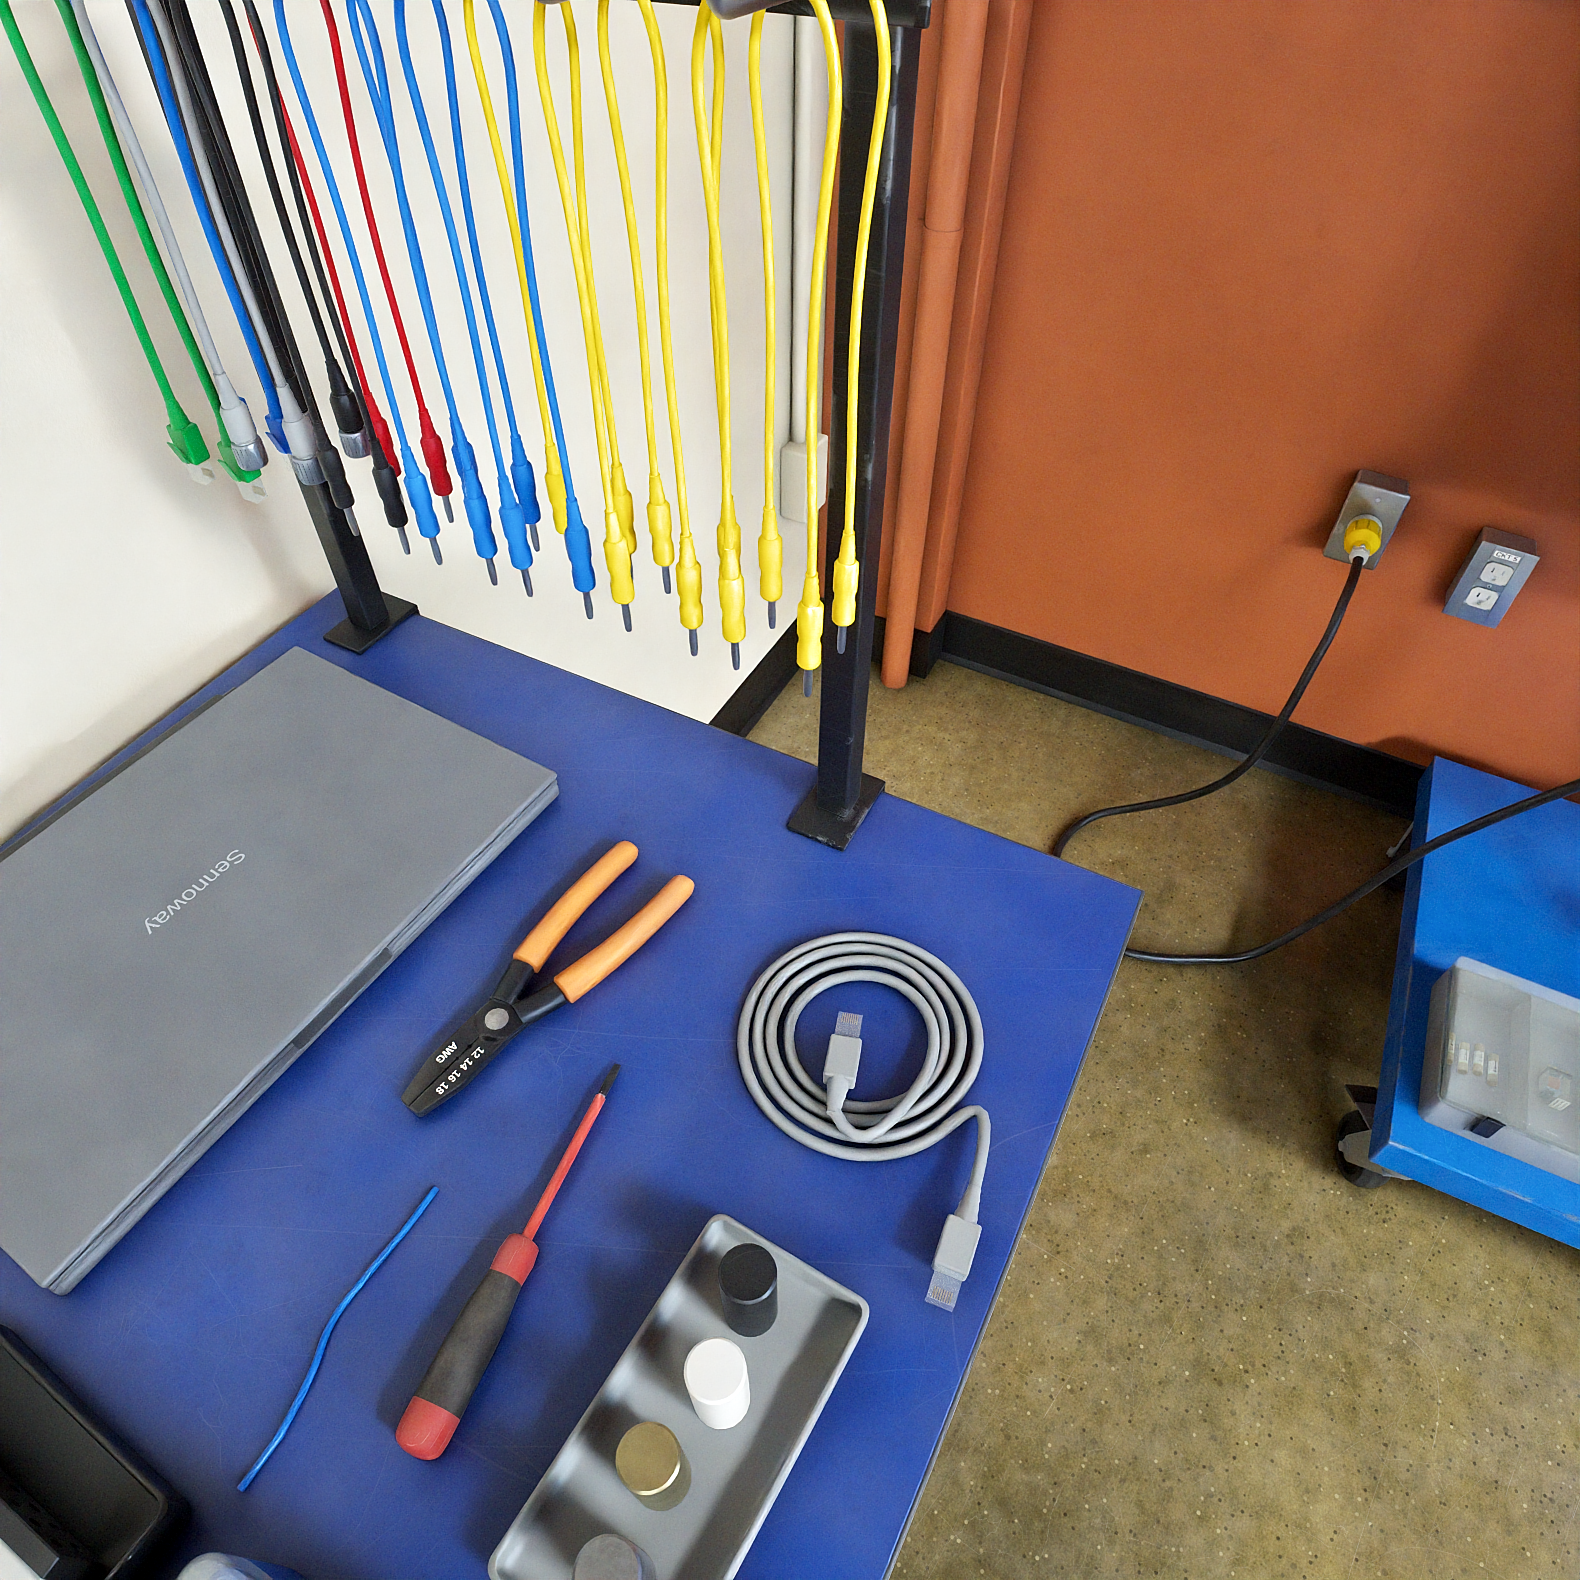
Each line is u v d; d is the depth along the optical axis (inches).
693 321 44.19
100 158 20.70
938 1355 15.45
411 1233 16.67
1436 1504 37.51
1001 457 59.61
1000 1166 17.51
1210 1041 51.56
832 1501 14.11
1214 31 41.04
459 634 27.37
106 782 22.55
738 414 50.98
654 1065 18.81
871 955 20.16
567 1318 15.80
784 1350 15.40
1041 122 46.65
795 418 56.01
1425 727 57.79
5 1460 14.07
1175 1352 41.60
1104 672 66.21
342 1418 14.75
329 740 23.43
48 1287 15.39
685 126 38.54
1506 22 36.20
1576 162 37.97
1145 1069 50.52
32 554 22.59
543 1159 17.57
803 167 46.39
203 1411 14.75
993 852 22.27
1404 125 40.03
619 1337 15.62
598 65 33.11
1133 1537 37.09
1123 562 60.36
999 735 66.64
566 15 12.66
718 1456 14.40
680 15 35.78
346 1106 18.20
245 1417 14.72
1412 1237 44.67
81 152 20.31
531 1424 14.76
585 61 32.51
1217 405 51.61
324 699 24.39
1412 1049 43.02
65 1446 14.24
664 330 13.69
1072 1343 41.90
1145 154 45.49
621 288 38.81
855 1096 18.40
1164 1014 52.64
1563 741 54.16
